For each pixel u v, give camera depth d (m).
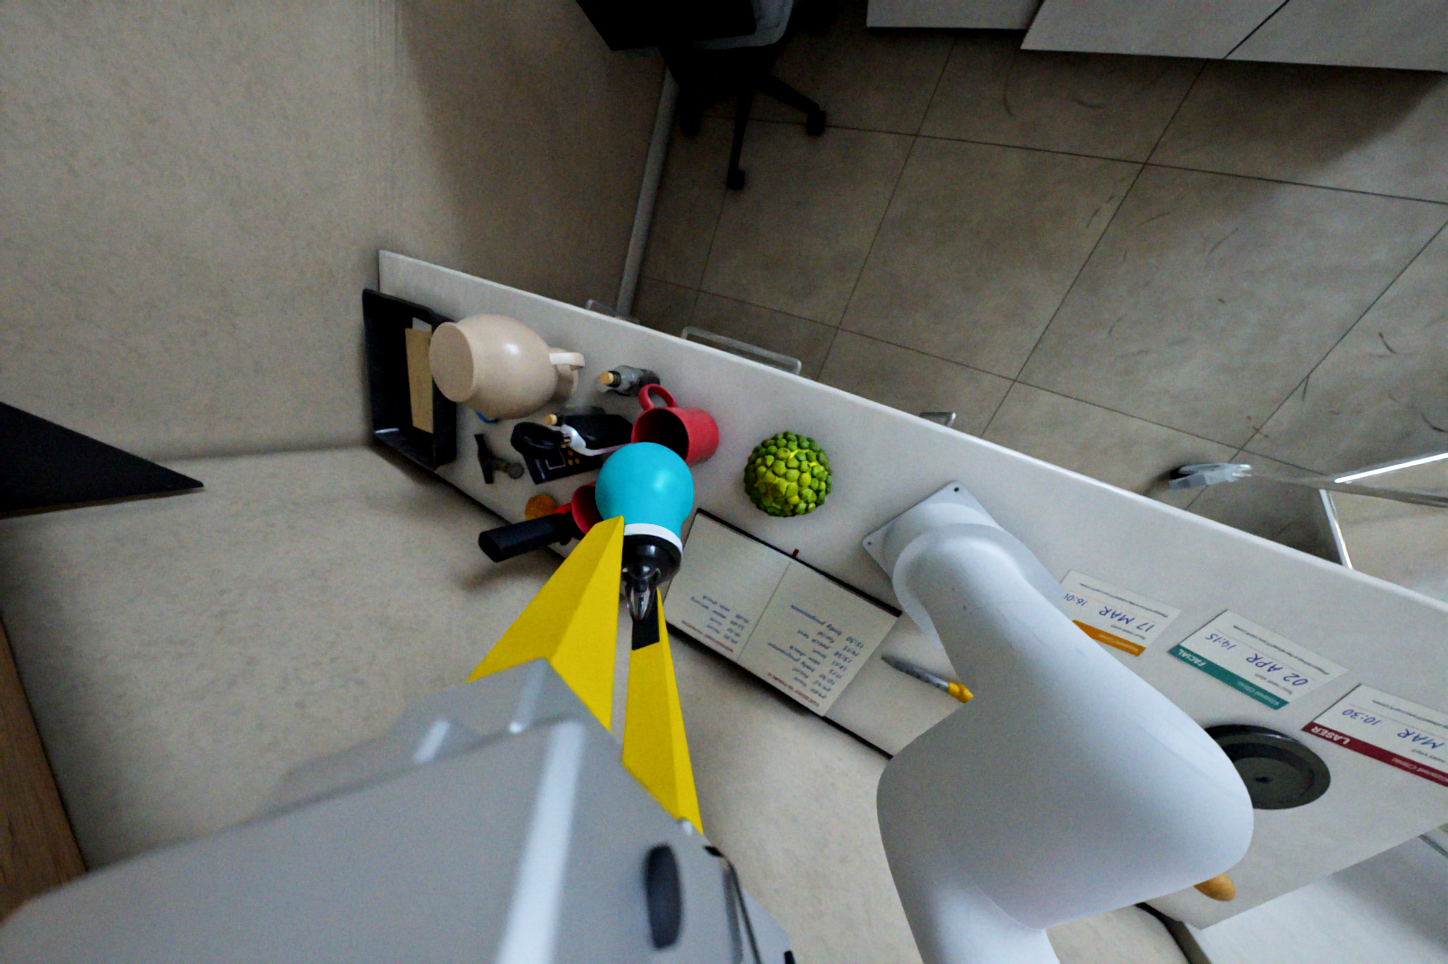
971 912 0.136
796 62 0.982
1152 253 0.788
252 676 0.305
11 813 0.146
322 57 0.489
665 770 0.085
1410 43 0.524
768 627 0.457
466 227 0.763
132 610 0.318
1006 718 0.146
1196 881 0.104
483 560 0.553
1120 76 0.740
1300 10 0.537
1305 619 0.256
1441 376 0.654
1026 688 0.147
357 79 0.528
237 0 0.411
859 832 0.353
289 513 0.502
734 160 1.046
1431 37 0.510
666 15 0.604
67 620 0.292
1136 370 0.849
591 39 0.821
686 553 0.478
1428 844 0.609
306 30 0.466
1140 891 0.109
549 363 0.423
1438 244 0.621
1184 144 0.726
